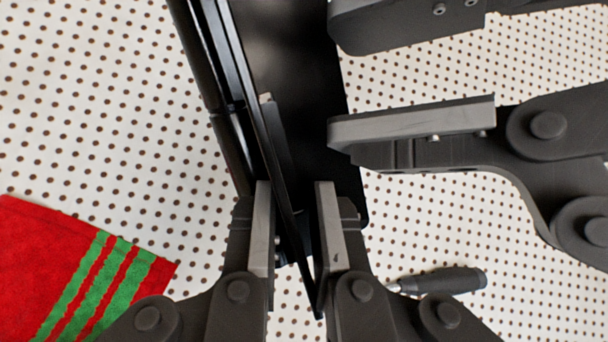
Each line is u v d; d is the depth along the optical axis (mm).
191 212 324
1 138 294
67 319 281
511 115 58
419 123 67
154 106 326
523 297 400
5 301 267
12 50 304
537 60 443
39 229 287
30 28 309
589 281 425
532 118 57
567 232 53
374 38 88
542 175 59
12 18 306
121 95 321
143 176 318
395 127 70
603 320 423
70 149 306
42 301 274
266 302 75
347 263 80
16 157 296
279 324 332
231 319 67
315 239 99
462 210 394
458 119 64
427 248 378
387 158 74
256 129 73
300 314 338
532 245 411
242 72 68
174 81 333
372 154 76
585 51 464
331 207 96
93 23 322
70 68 313
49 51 310
